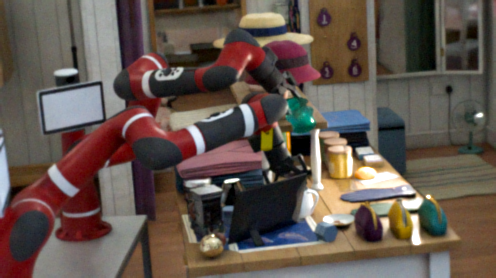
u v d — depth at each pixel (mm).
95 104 3618
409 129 6738
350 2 5150
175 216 5703
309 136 3871
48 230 2804
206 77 3036
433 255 2956
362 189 3402
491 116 6698
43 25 6279
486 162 6315
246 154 3556
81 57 6356
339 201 3329
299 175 3042
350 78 5247
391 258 2963
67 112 3559
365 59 5232
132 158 3630
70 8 5959
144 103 3472
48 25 6283
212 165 3502
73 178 2936
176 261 5024
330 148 3581
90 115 3614
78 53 6347
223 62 3027
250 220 2972
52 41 6310
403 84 6652
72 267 3366
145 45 6386
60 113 3544
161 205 5914
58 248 3554
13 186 6490
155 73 3169
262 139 3134
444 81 6679
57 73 3530
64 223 3662
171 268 4937
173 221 5621
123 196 5270
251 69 3128
